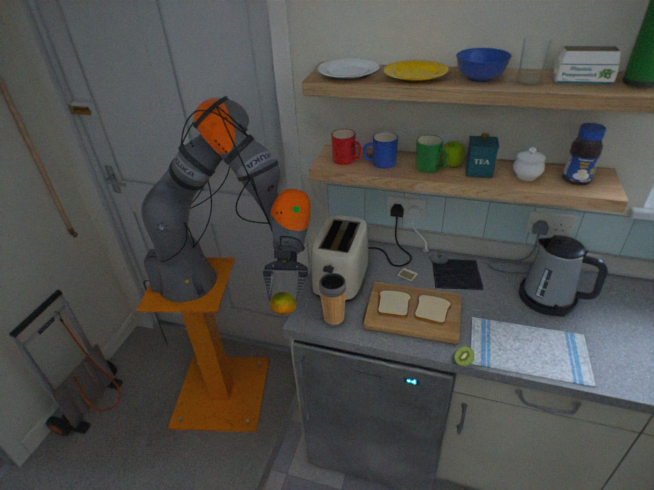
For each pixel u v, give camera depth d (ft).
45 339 7.129
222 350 7.280
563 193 4.299
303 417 5.871
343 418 5.589
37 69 6.065
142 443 7.147
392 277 5.451
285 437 7.085
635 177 4.620
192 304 5.913
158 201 5.261
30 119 6.358
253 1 4.916
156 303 5.968
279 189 6.330
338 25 4.616
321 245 5.006
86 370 7.364
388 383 4.899
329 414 5.632
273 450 6.919
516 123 4.658
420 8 4.300
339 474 6.583
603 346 4.469
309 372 5.225
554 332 4.627
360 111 5.091
